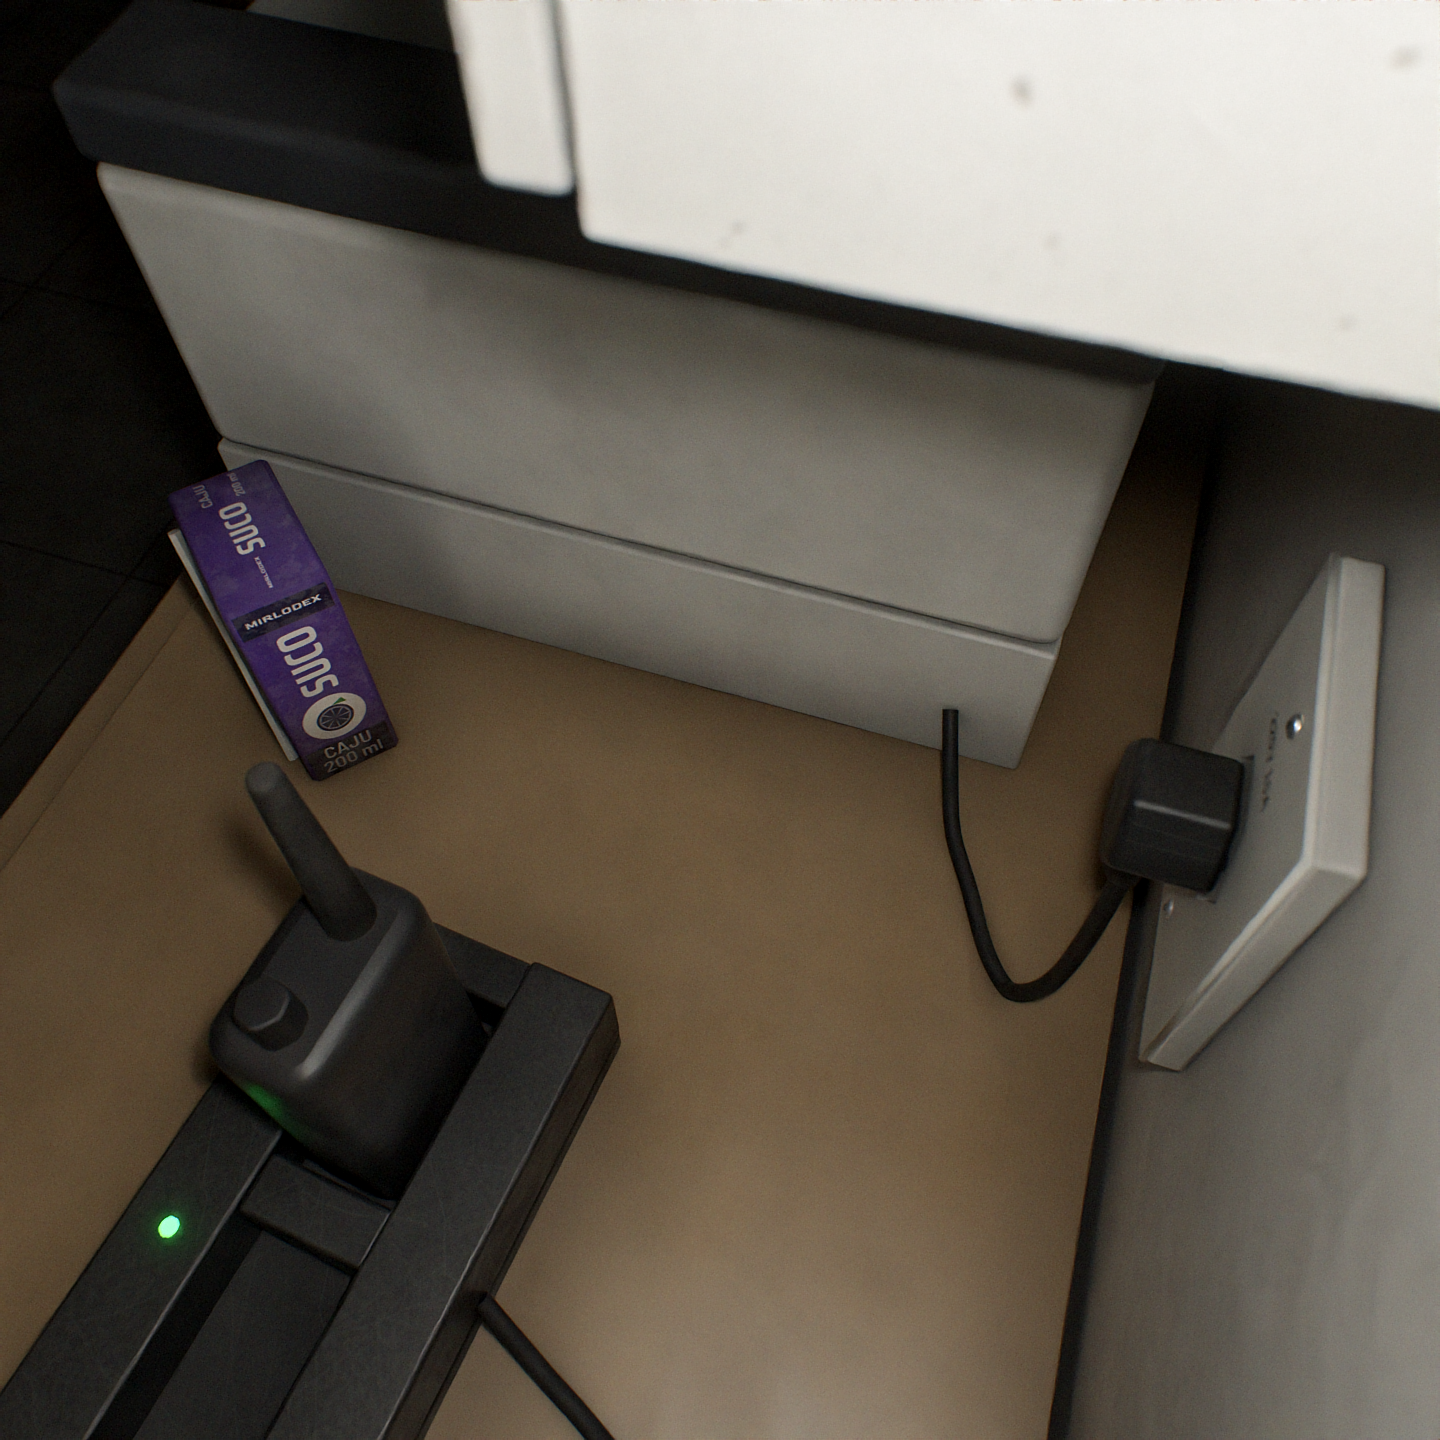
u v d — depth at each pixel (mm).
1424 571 260
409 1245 354
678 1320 384
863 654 457
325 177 357
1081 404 337
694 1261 393
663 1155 410
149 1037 433
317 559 412
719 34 106
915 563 409
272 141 354
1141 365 322
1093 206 108
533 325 377
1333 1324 207
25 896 462
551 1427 369
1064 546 381
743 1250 395
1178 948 331
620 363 378
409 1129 363
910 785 484
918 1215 400
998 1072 424
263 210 377
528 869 466
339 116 355
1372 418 334
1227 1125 291
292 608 410
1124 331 117
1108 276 113
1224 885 301
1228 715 407
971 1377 376
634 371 379
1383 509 301
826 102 108
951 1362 378
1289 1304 227
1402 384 113
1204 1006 306
